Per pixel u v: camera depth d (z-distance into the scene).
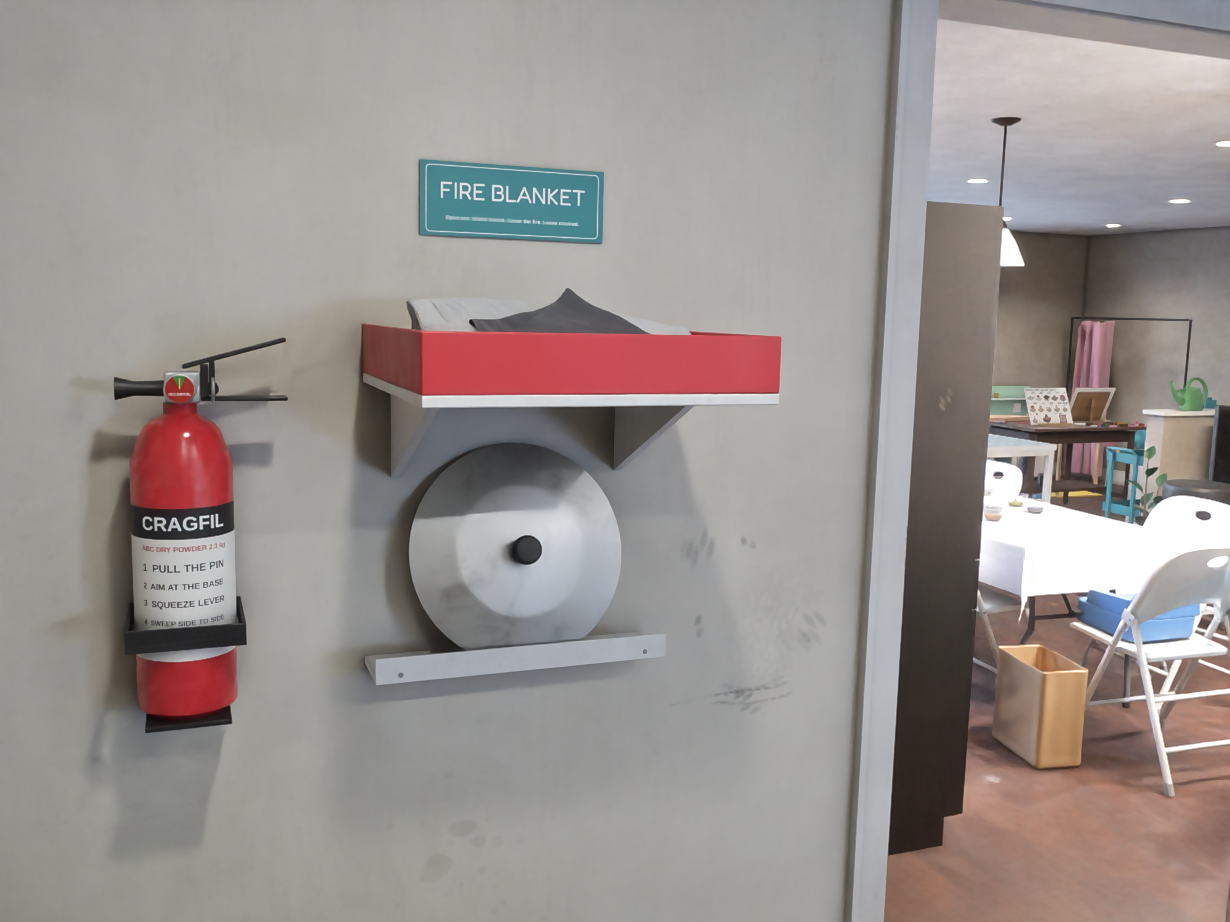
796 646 1.649
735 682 1.619
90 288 1.245
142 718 1.326
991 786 3.798
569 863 1.560
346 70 1.312
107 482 1.278
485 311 1.237
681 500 1.547
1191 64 3.699
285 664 1.379
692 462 1.546
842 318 1.602
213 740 1.360
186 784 1.355
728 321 1.537
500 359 1.056
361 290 1.352
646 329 1.306
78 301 1.242
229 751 1.369
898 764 3.261
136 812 1.338
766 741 1.652
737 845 1.658
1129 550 4.334
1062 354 11.282
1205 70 3.782
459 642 1.382
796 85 1.526
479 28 1.361
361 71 1.318
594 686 1.537
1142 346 10.622
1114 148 5.526
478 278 1.402
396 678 1.341
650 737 1.580
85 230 1.235
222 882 1.387
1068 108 4.515
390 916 1.474
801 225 1.558
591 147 1.433
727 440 1.561
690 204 1.493
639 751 1.576
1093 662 5.207
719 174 1.503
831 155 1.560
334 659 1.401
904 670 3.224
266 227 1.303
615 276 1.468
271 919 1.416
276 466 1.343
